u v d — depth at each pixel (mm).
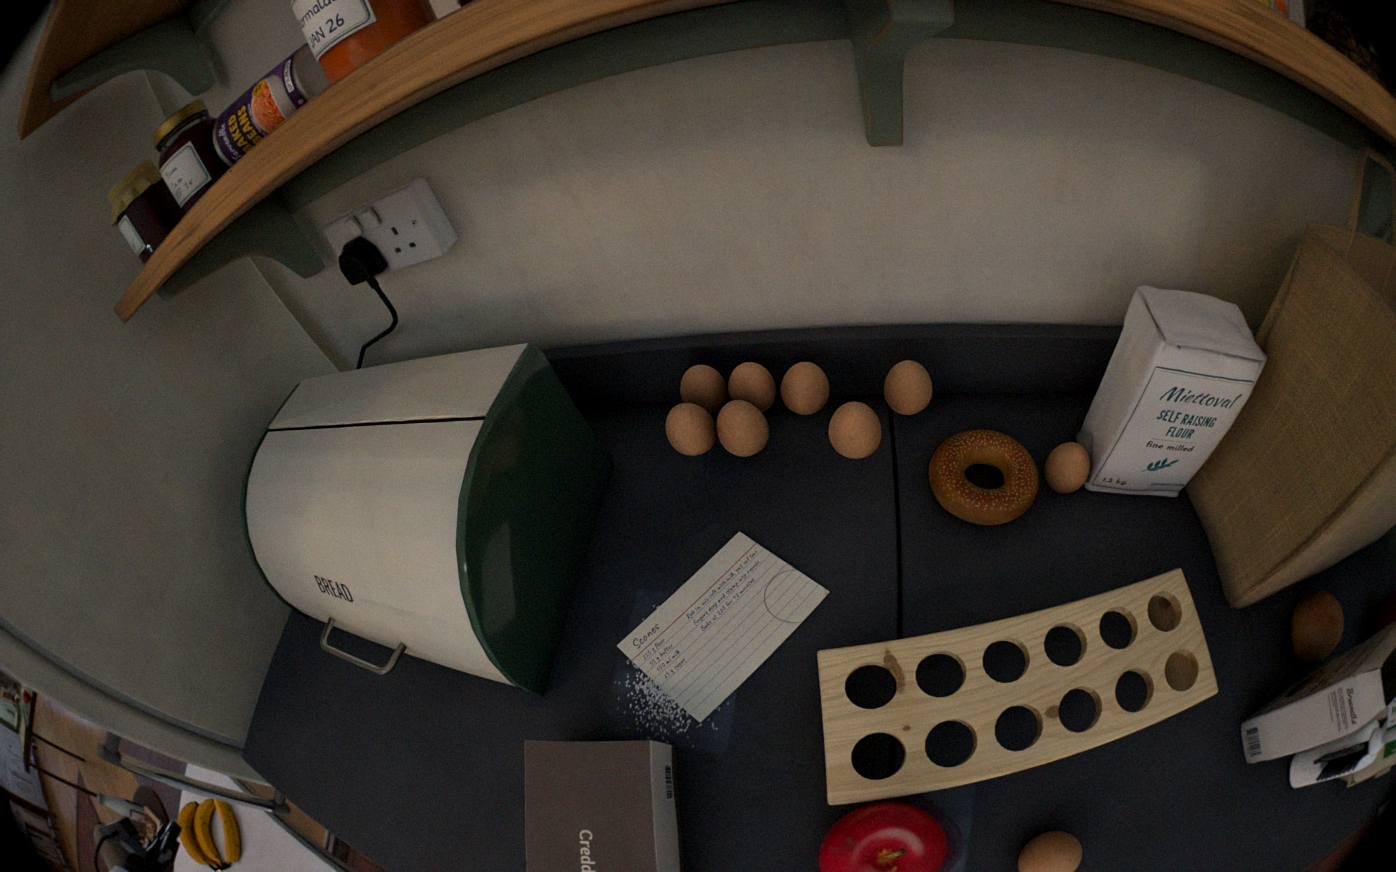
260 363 508
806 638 373
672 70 307
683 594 421
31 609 153
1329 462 148
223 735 366
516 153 379
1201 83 175
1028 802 234
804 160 354
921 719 266
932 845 198
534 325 553
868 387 513
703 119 339
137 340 325
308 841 471
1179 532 321
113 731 209
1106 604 271
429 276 510
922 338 447
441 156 383
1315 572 205
